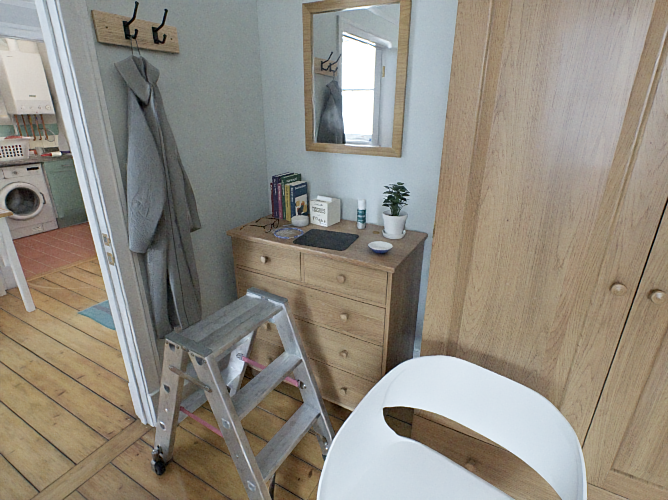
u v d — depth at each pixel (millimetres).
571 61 894
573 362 1120
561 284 1066
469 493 1040
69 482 1530
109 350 2363
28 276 3369
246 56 1901
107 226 1426
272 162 2172
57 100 4752
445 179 1133
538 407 980
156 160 1420
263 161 2169
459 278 1220
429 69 1594
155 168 1424
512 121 997
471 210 1130
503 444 1032
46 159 4349
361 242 1674
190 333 1275
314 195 2099
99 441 1720
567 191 985
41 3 1163
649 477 1119
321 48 1784
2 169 4041
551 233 1037
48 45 1215
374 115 1761
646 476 1122
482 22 958
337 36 1726
